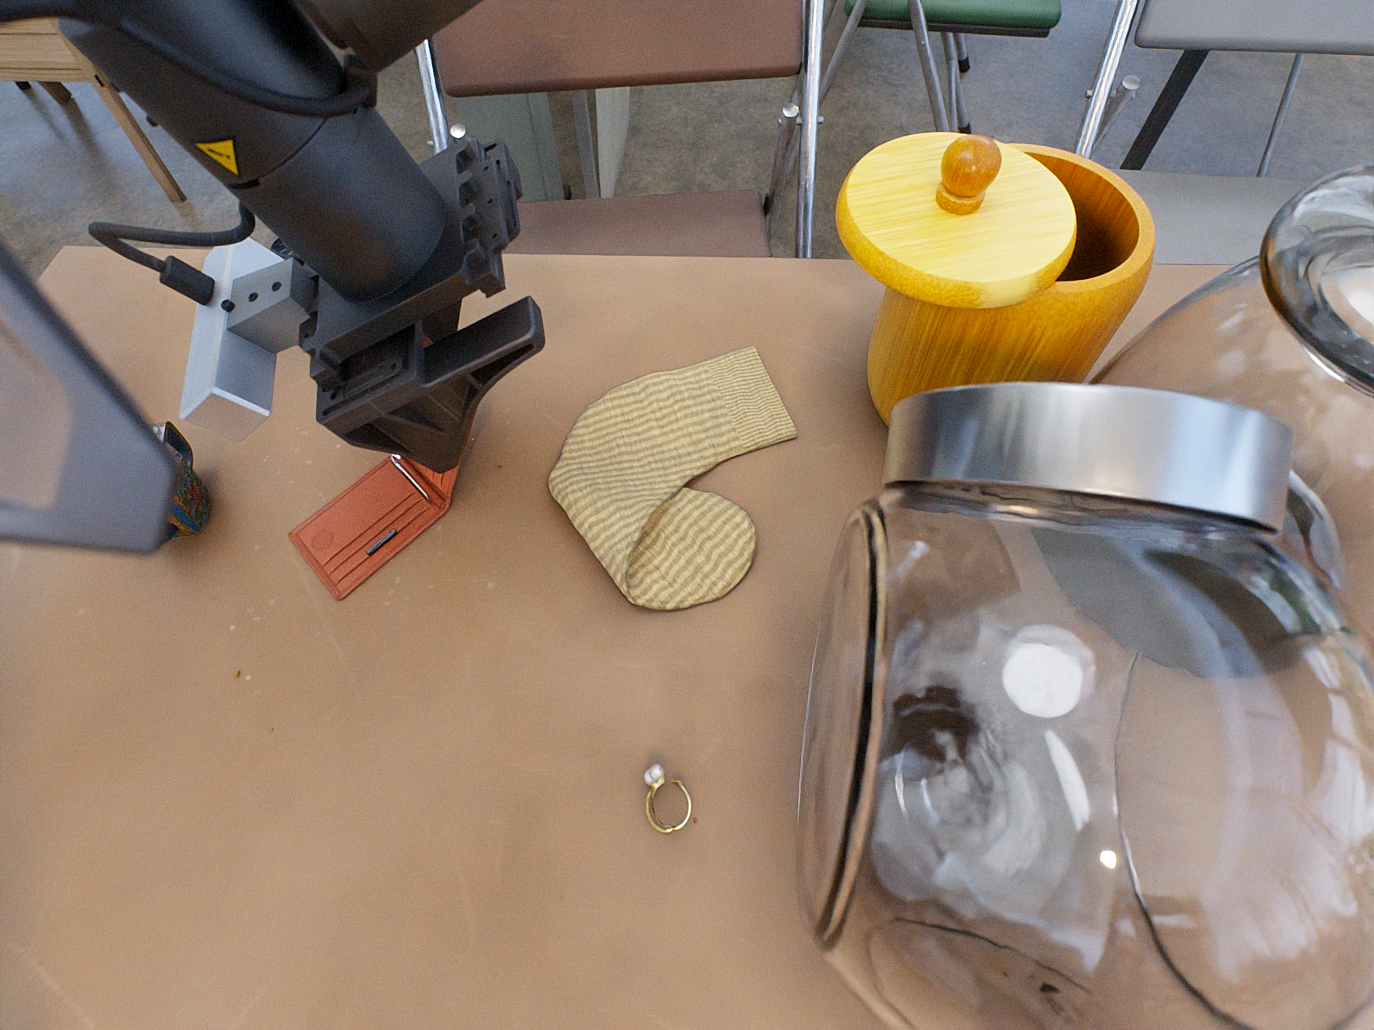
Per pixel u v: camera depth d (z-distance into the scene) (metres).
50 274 0.485
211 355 0.271
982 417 0.188
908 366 0.342
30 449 0.081
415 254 0.260
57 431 0.082
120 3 0.166
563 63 0.746
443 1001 0.260
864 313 0.437
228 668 0.331
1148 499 0.167
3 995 0.267
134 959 0.271
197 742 0.313
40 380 0.080
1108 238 0.320
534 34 0.733
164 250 0.495
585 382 0.416
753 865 0.280
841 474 0.375
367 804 0.297
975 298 0.271
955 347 0.312
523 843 0.287
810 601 0.338
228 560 0.362
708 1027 0.253
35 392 0.080
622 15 0.727
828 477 0.374
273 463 0.393
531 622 0.338
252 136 0.208
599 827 0.289
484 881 0.280
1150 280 0.442
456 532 0.365
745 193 0.916
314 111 0.205
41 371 0.080
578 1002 0.258
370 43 0.202
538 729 0.311
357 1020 0.258
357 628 0.339
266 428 0.407
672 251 0.862
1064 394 0.175
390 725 0.314
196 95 0.195
